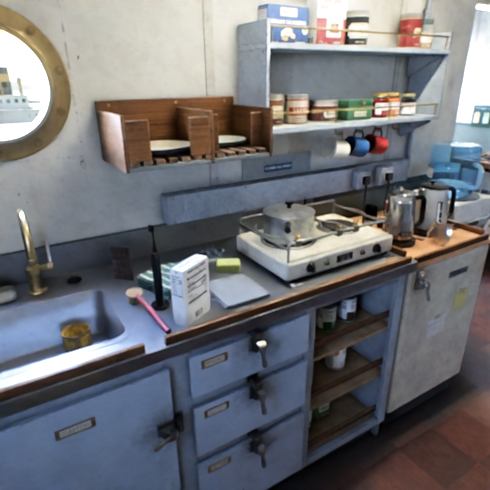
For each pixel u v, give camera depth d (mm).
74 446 1014
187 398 1180
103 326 1364
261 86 1431
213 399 1224
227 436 1297
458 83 2219
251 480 1437
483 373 2270
